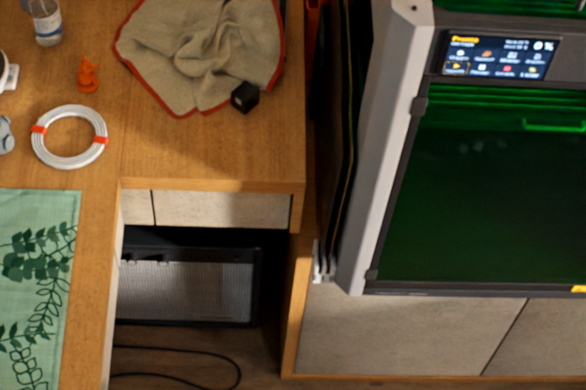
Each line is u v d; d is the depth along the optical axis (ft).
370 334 5.897
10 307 3.956
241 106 4.534
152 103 4.585
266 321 6.772
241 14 4.740
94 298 4.007
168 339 6.655
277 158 4.448
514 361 6.305
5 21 4.827
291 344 5.999
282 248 6.811
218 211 4.649
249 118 4.566
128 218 4.709
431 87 3.863
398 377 6.505
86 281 4.048
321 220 4.626
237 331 6.717
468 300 5.484
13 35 4.778
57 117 4.490
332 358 6.233
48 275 4.048
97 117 4.491
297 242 4.990
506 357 6.242
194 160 4.417
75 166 4.343
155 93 4.613
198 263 5.884
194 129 4.514
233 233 5.740
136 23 4.851
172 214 4.675
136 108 4.563
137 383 6.463
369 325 5.780
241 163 4.422
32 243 4.125
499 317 5.691
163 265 5.788
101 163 4.381
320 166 4.785
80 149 4.417
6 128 4.241
